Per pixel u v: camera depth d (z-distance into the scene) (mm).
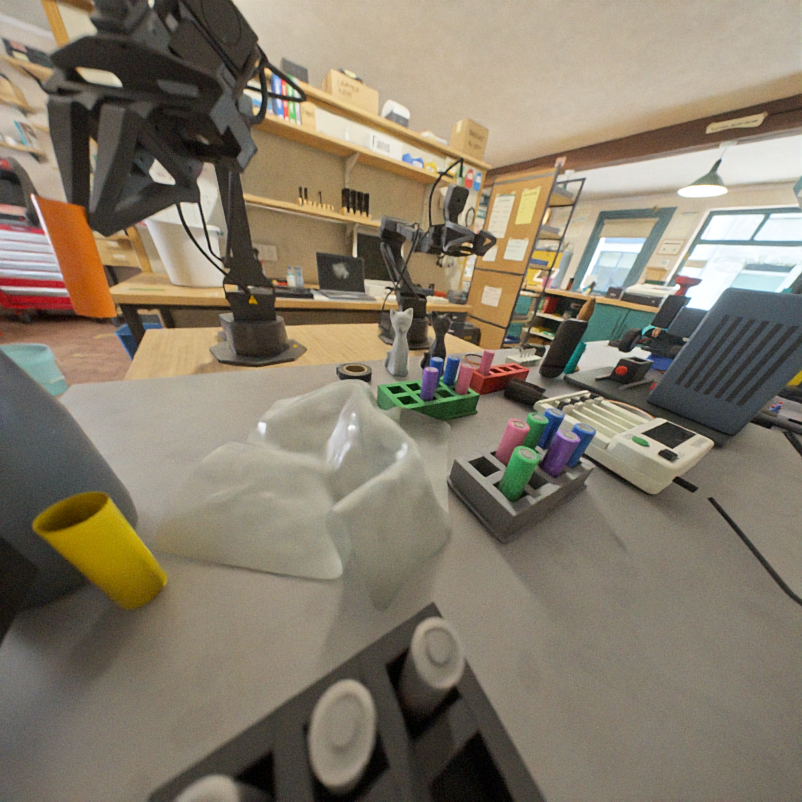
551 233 2039
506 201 2115
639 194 3952
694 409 402
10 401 110
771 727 130
